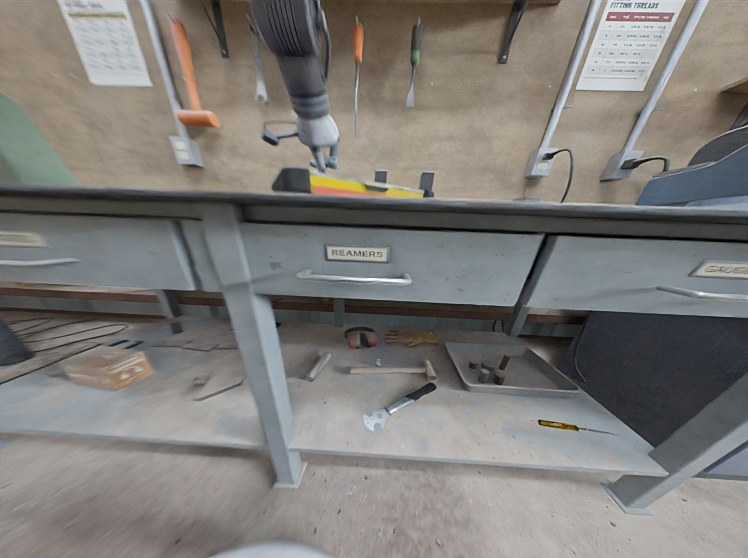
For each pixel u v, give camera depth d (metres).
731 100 0.655
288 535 0.442
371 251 0.252
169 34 0.645
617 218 0.236
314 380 0.666
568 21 0.597
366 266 0.263
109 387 0.587
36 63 0.690
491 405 0.597
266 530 0.448
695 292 0.228
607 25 0.596
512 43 0.621
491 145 0.734
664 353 0.644
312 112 0.311
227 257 0.262
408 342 0.899
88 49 0.668
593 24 0.597
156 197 0.216
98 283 0.292
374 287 0.275
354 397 0.605
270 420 0.411
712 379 0.549
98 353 0.615
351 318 1.362
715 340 0.549
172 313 1.044
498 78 0.656
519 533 0.459
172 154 0.790
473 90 0.671
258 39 0.620
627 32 0.601
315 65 0.263
